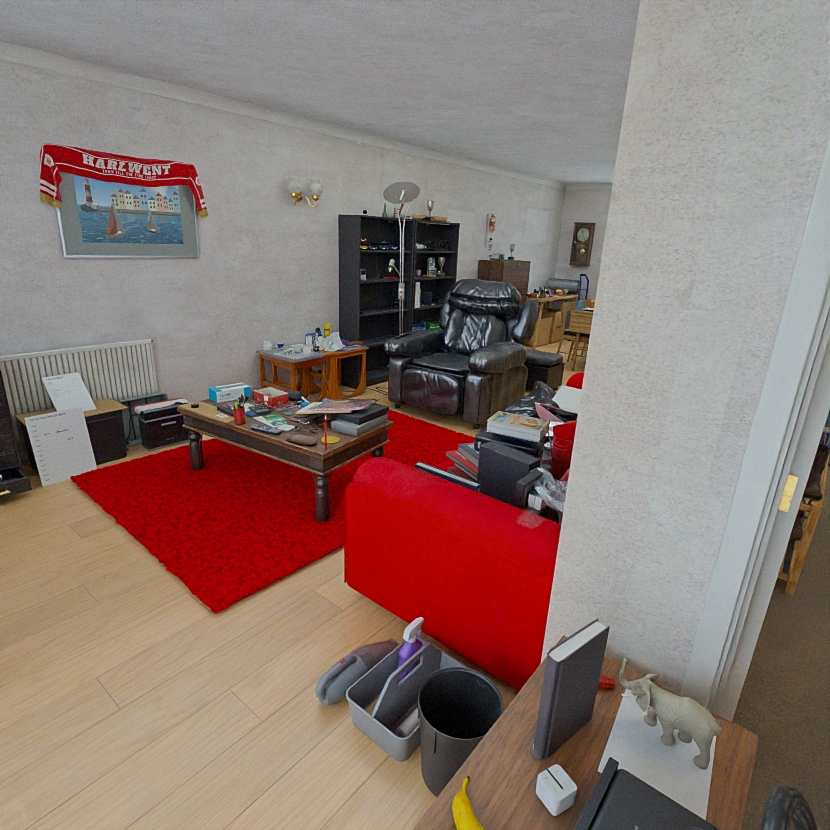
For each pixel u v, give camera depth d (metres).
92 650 1.912
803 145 0.807
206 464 3.424
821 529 2.982
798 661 2.008
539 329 7.740
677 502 1.049
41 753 1.534
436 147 5.446
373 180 5.141
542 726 0.904
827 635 2.152
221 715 1.679
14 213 3.041
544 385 3.125
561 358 5.397
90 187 3.291
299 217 4.572
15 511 2.799
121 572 2.347
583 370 6.504
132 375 3.691
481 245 6.875
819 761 1.615
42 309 3.258
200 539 2.576
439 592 1.867
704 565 1.043
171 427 3.684
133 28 2.519
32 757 1.521
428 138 4.973
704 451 0.996
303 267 4.731
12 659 1.857
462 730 1.614
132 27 2.507
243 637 2.004
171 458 3.456
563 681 0.879
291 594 2.253
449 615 1.861
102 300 3.510
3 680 1.771
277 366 4.764
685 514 1.044
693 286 0.945
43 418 3.062
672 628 1.115
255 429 2.882
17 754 1.528
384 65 2.901
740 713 1.770
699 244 0.925
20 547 2.494
